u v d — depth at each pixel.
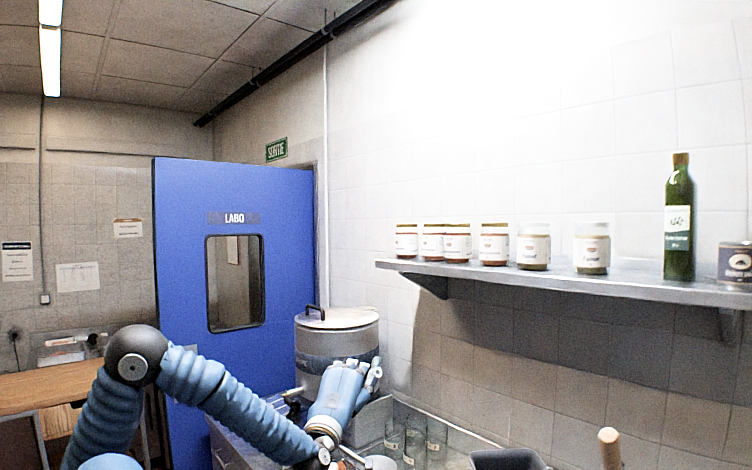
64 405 1.542
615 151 0.983
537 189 1.158
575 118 1.059
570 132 1.073
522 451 1.157
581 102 1.043
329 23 1.646
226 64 2.269
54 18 1.419
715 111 0.799
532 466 1.123
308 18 1.773
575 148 1.065
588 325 1.055
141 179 2.986
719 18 0.763
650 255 0.929
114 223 2.868
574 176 1.071
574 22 1.037
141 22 1.698
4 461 1.940
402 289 1.620
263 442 0.714
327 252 2.008
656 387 0.920
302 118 2.186
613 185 0.992
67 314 2.670
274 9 1.674
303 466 0.762
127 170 2.916
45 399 1.491
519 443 1.226
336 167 1.950
